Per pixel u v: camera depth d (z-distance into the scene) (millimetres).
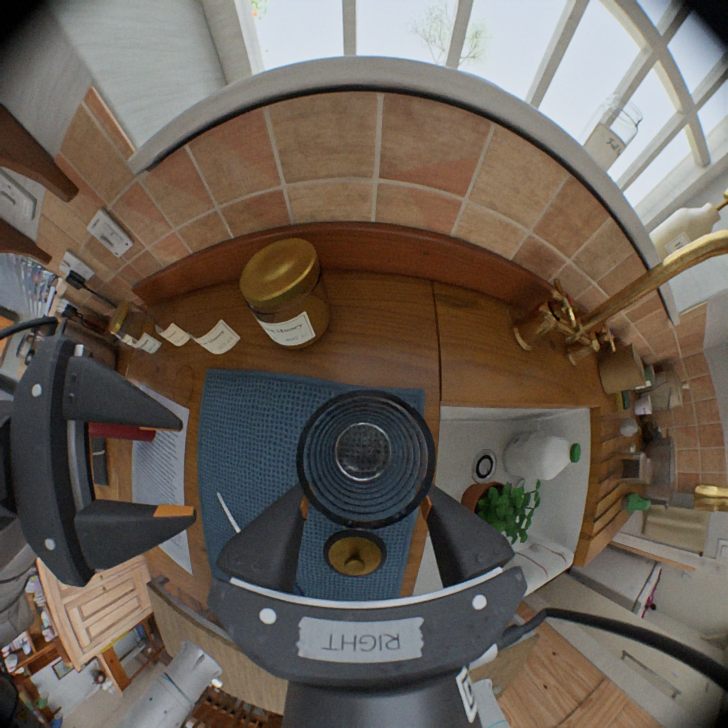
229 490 180
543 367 229
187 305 249
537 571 171
